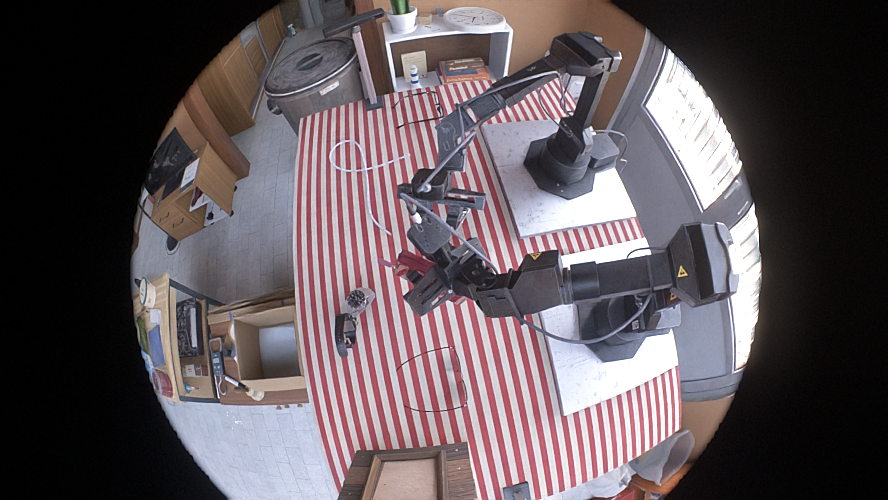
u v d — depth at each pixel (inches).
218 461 49.57
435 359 27.22
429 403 26.05
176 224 57.34
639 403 24.99
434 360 27.20
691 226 11.73
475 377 26.66
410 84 57.64
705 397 37.66
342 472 23.92
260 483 49.21
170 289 36.38
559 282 14.04
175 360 33.27
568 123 25.96
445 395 26.24
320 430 25.22
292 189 71.42
